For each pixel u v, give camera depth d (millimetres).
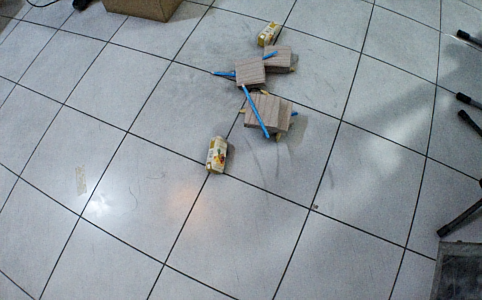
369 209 773
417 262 709
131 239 790
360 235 751
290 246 757
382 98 890
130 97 952
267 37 945
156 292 736
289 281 725
